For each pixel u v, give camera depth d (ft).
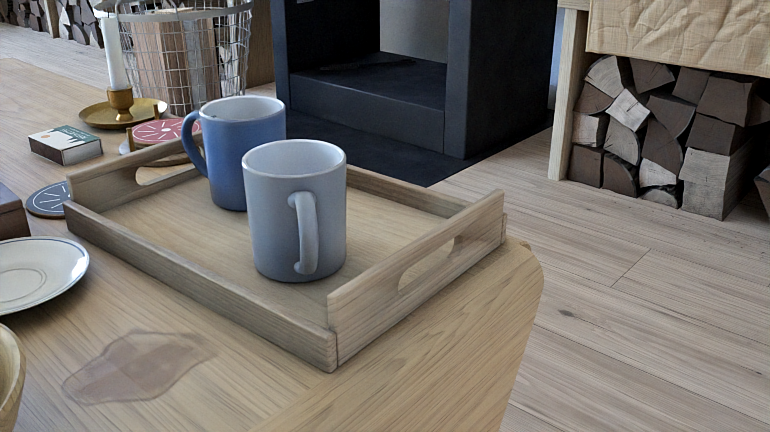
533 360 3.418
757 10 3.991
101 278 1.861
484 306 1.814
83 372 1.501
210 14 6.011
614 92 5.026
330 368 1.498
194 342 1.605
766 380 3.259
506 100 6.103
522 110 6.380
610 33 4.623
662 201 5.066
